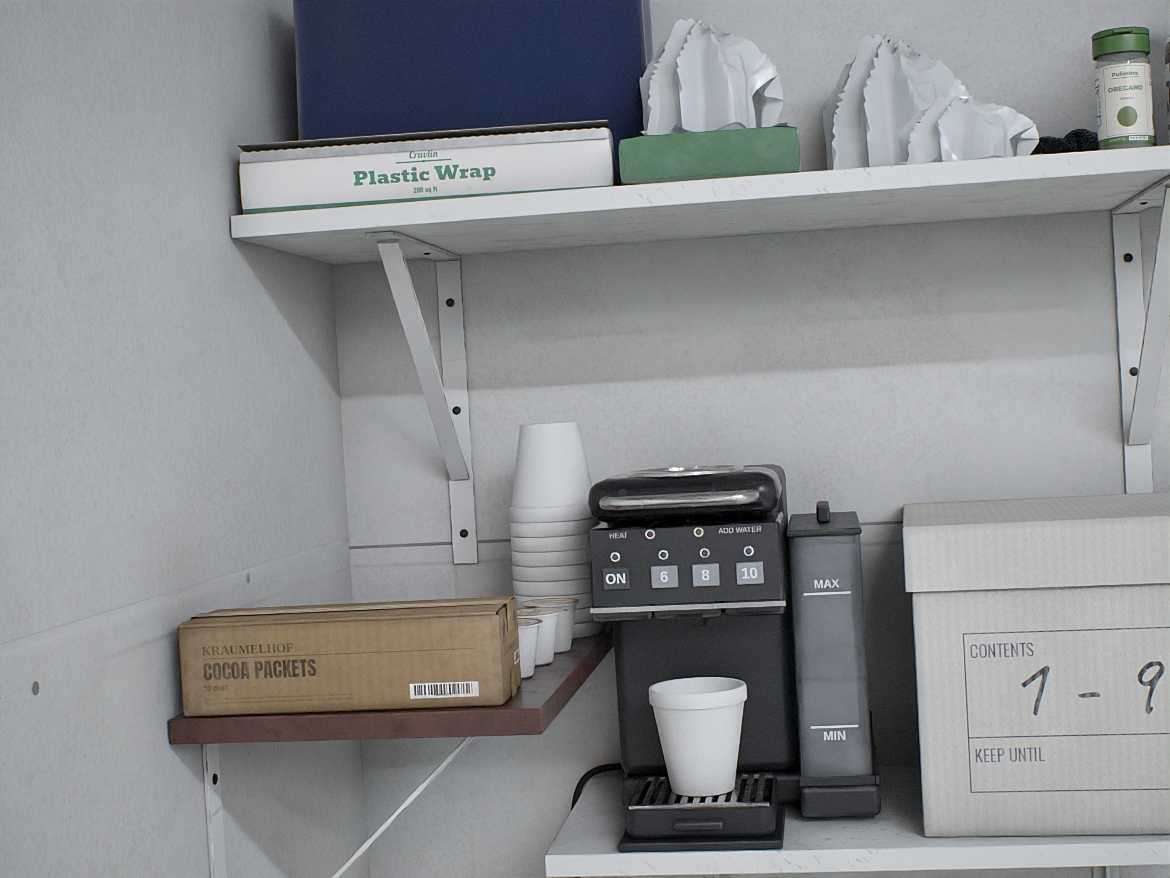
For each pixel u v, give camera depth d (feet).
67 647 3.480
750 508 4.431
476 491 5.513
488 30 4.721
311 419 5.240
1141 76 4.391
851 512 5.207
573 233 4.992
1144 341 4.851
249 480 4.644
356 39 4.792
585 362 5.449
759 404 5.373
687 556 4.454
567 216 4.534
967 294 5.270
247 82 4.802
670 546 4.460
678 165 4.453
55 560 3.448
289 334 5.066
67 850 3.427
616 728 5.472
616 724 5.471
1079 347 5.227
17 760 3.239
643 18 4.831
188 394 4.229
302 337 5.193
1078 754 4.375
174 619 4.059
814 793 4.654
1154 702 4.331
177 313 4.184
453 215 4.493
